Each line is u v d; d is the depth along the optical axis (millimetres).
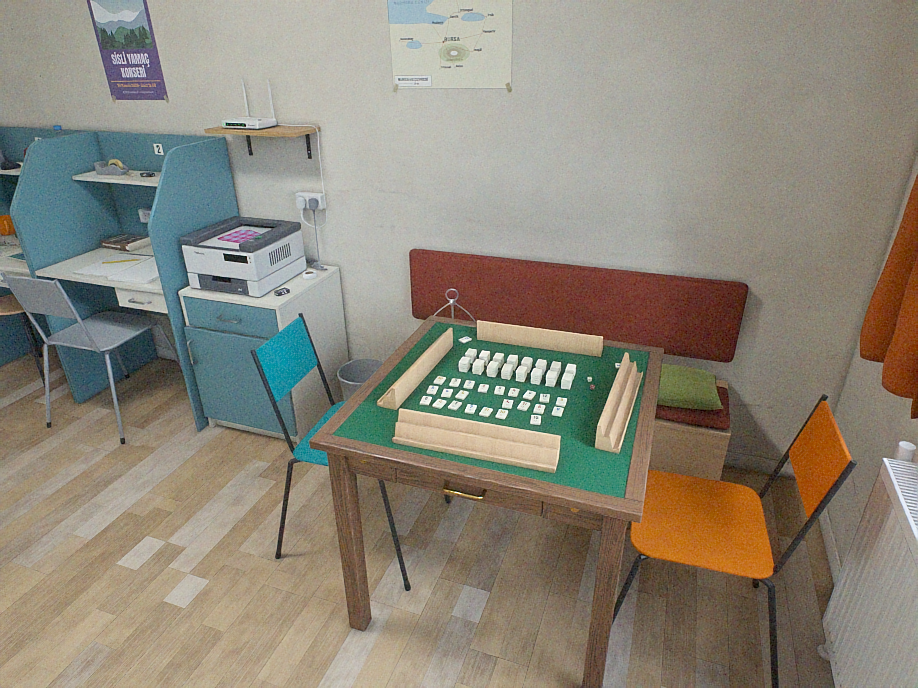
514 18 2230
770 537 2312
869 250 2158
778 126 2092
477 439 1557
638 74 2170
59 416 3120
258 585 2141
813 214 2170
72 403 3230
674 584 2121
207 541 2332
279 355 2070
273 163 2844
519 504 1529
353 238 2869
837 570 2098
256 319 2603
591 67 2212
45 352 2911
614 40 2150
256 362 1963
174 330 2737
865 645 1479
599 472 1498
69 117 3145
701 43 2066
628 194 2357
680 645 1910
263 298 2604
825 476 1505
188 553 2279
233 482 2639
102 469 2731
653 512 1799
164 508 2499
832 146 2063
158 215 2553
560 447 1591
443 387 1869
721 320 2380
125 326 3013
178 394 3297
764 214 2224
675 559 1639
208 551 2286
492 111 2400
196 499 2545
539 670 1842
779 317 2360
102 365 3323
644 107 2209
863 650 1487
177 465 2749
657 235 2386
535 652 1895
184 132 2941
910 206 1434
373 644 1928
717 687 1787
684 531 1729
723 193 2241
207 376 2837
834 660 1656
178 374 3494
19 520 2447
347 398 2905
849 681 1541
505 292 2648
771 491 2542
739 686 1788
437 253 2688
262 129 2620
